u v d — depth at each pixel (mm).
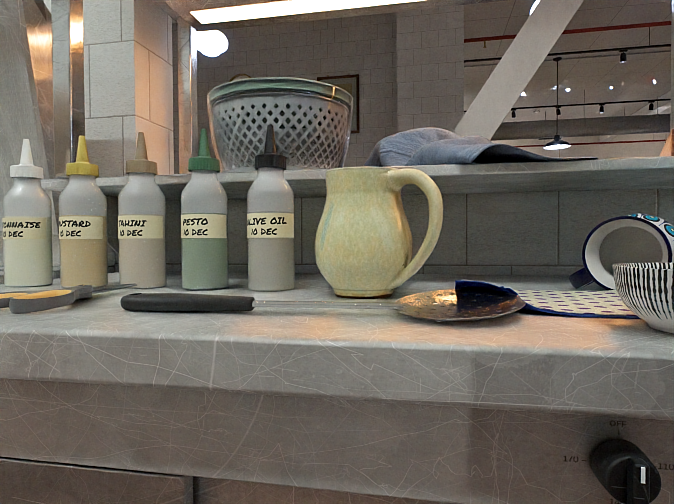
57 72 722
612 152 12014
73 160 724
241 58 5368
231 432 353
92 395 376
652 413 268
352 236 487
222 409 354
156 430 365
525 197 846
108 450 374
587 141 12125
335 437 337
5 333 355
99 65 1012
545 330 330
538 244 844
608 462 283
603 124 8887
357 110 5093
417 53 4536
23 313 422
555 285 647
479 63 7132
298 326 350
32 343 351
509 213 852
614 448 289
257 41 5325
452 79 4477
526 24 2675
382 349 298
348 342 304
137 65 1005
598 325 347
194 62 1094
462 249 870
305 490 366
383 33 5041
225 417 353
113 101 1007
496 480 315
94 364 340
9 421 392
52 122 849
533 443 310
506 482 314
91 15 1013
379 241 486
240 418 351
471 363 288
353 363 302
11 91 877
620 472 278
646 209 808
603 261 612
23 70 864
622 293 335
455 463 320
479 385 287
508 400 284
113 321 377
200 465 359
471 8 5431
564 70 7449
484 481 317
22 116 883
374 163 871
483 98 2731
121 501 378
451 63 4475
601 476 286
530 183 715
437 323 360
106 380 339
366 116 5099
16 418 391
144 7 1030
